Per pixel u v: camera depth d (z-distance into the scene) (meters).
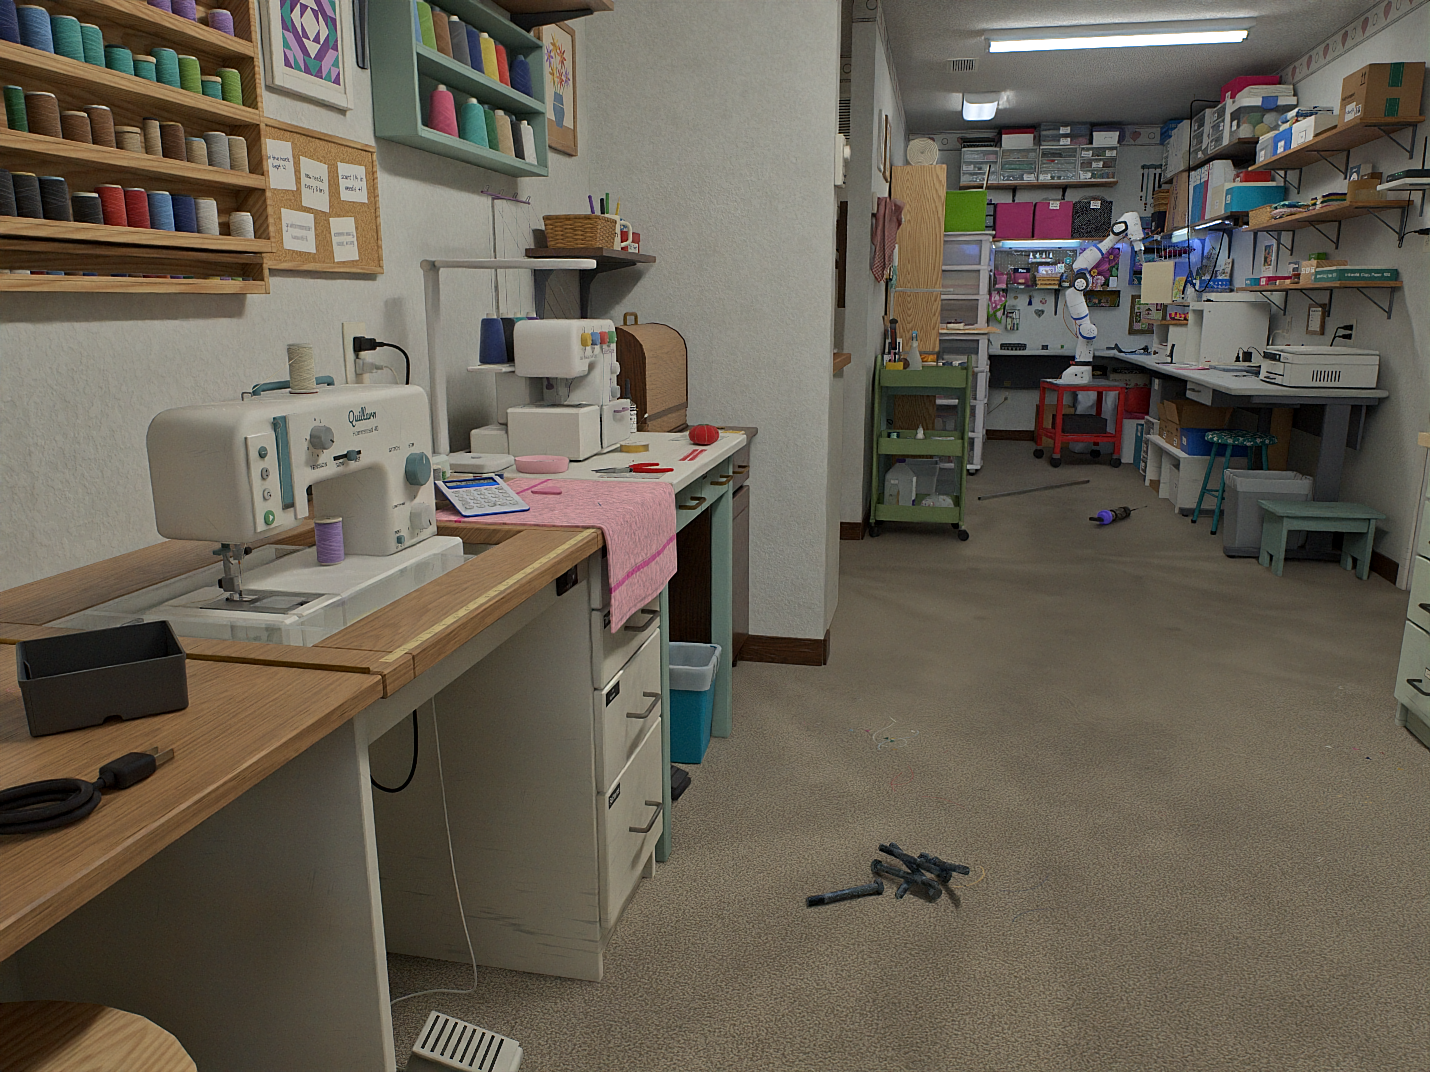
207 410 1.027
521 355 2.048
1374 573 4.204
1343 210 4.285
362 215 1.805
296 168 1.615
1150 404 6.602
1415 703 2.543
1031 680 3.014
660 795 1.930
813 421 2.982
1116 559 4.442
